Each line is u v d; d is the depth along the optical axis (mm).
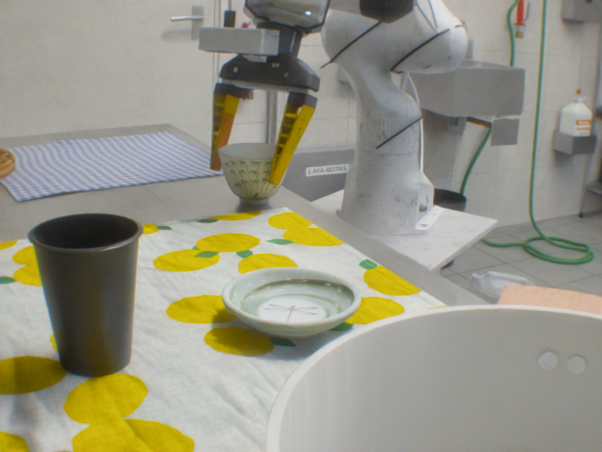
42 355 434
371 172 1215
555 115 3550
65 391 397
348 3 802
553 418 324
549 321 314
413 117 1191
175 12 2460
